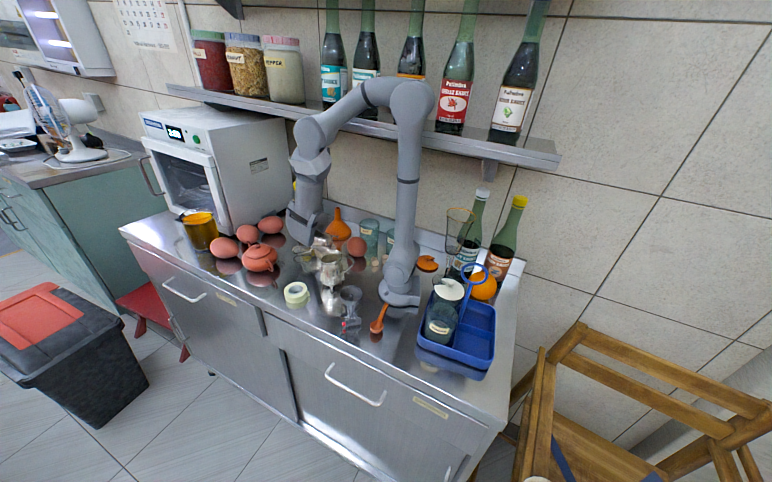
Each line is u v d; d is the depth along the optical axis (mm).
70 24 1079
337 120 528
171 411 1187
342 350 608
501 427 485
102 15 1100
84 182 1209
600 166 620
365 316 646
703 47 478
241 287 691
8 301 1005
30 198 1176
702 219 586
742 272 598
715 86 493
